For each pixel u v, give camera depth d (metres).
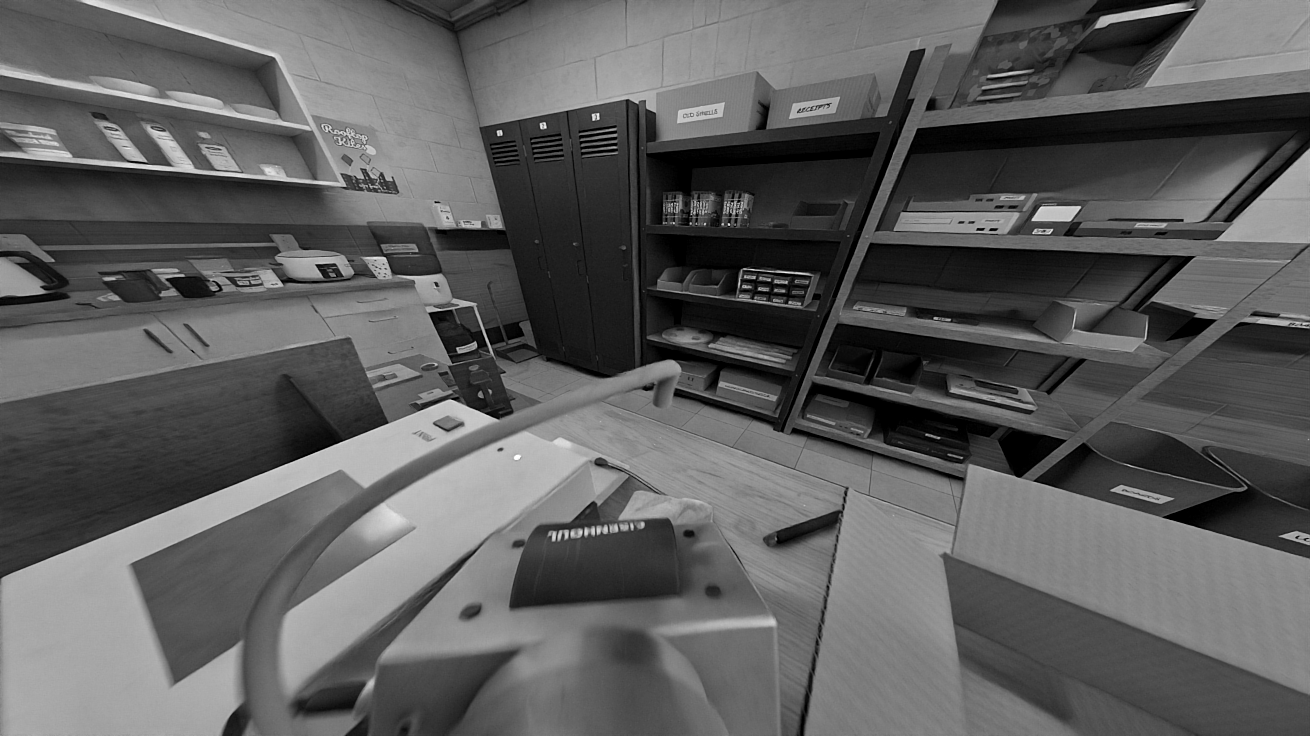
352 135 1.666
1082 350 0.951
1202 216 0.948
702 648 0.100
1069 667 0.225
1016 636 0.234
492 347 2.726
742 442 1.607
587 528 0.135
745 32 1.235
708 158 1.472
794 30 1.167
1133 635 0.191
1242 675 0.172
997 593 0.223
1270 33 0.773
